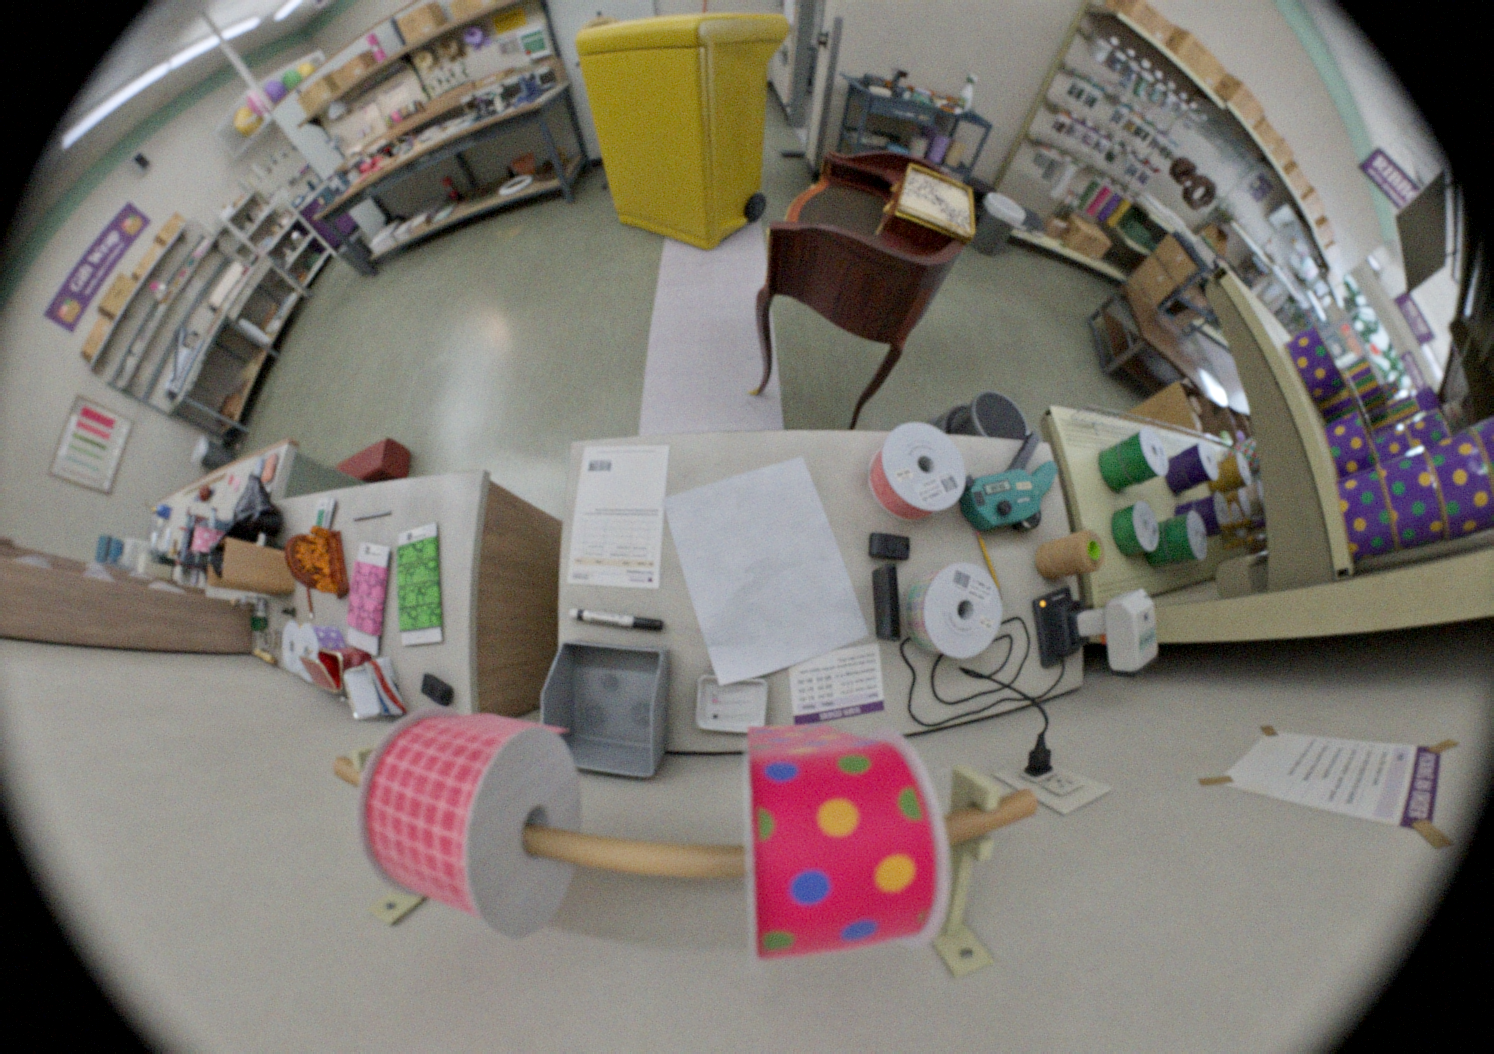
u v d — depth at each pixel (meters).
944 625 0.422
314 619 0.450
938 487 0.469
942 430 1.351
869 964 0.103
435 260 1.956
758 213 1.845
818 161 1.894
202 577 0.447
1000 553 0.514
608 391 1.572
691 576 0.505
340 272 2.140
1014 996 0.055
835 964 0.107
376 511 0.506
